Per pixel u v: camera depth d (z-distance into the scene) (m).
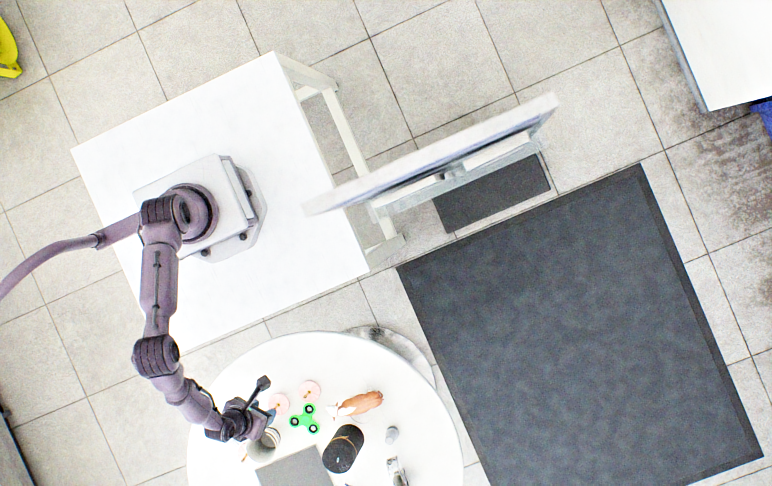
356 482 2.072
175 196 1.737
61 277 2.917
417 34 2.697
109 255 2.888
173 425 2.910
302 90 2.617
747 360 2.650
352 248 2.031
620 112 2.638
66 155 2.879
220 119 2.046
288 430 2.083
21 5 2.855
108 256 2.889
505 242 2.710
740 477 2.682
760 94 1.996
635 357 2.688
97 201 2.103
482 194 2.692
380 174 1.114
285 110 2.024
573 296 2.697
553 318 2.711
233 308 2.081
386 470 2.060
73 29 2.839
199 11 2.780
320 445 2.076
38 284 2.930
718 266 2.638
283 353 2.068
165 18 2.796
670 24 2.521
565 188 2.678
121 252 2.105
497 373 2.748
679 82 2.608
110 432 2.942
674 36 2.523
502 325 2.733
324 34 2.734
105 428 2.943
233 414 1.850
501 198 2.686
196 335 2.098
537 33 2.650
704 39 2.259
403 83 2.715
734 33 1.994
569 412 2.729
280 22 2.749
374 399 1.976
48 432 2.972
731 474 2.685
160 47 2.806
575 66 2.643
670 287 2.657
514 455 2.763
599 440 2.724
